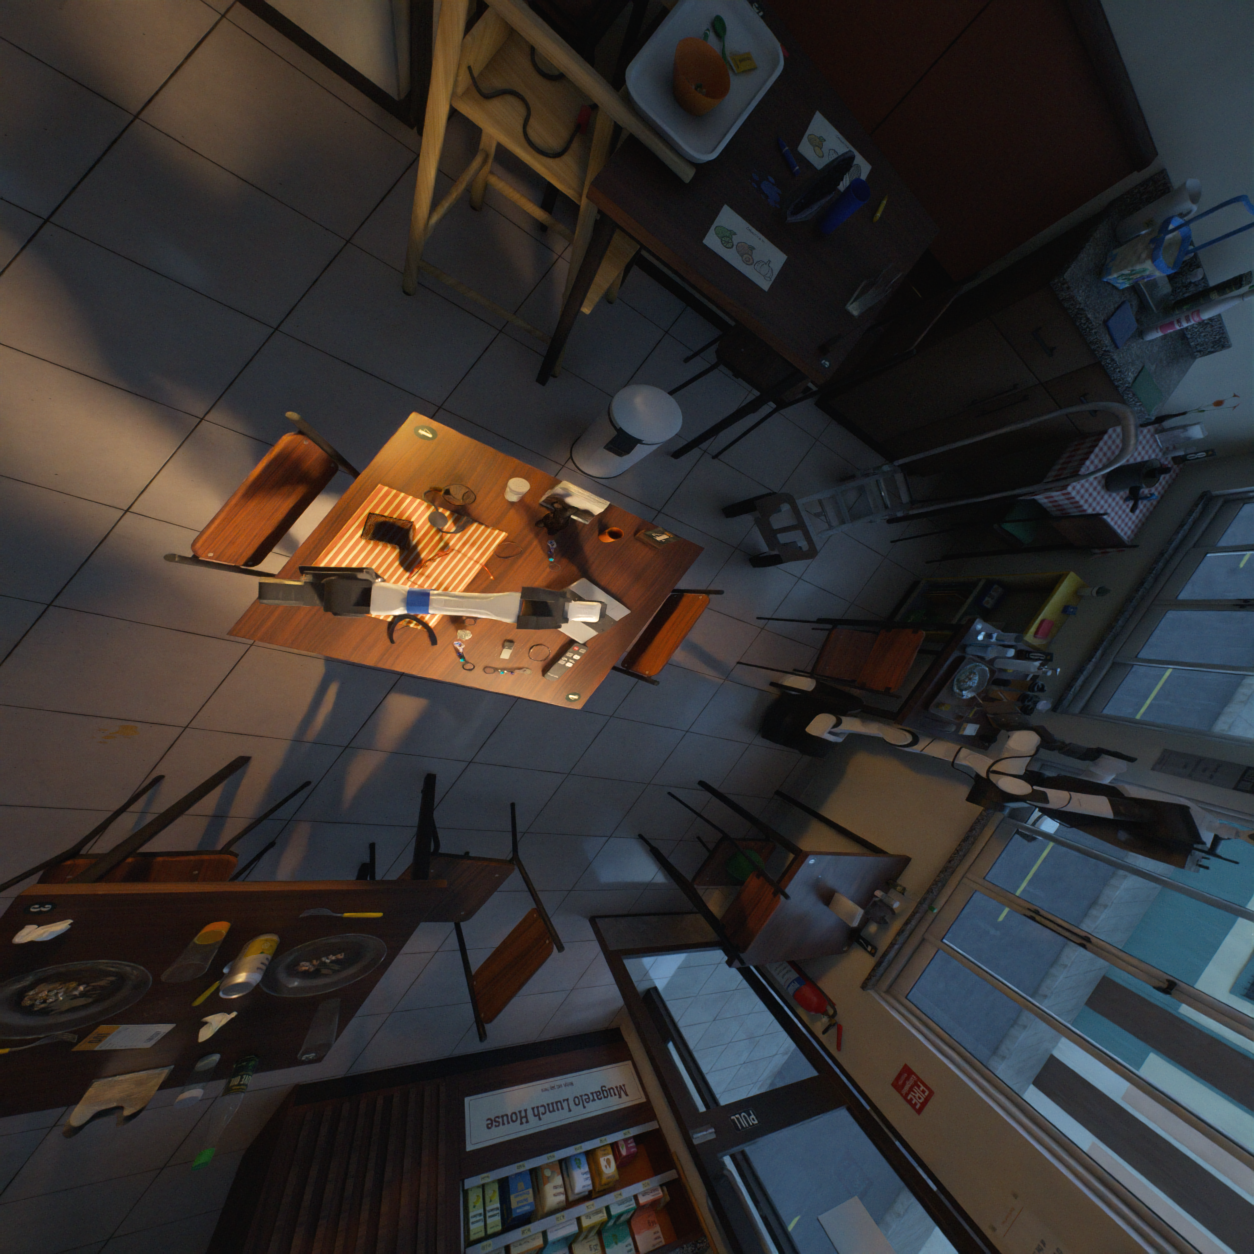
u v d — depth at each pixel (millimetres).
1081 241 1150
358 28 974
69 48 946
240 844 1472
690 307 1617
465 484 807
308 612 759
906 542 2415
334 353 1249
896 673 1404
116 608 1201
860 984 1753
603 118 764
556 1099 1991
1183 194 1046
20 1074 762
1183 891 1316
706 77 746
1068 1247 1109
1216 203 1106
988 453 1881
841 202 895
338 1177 1535
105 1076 817
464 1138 1750
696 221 852
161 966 807
